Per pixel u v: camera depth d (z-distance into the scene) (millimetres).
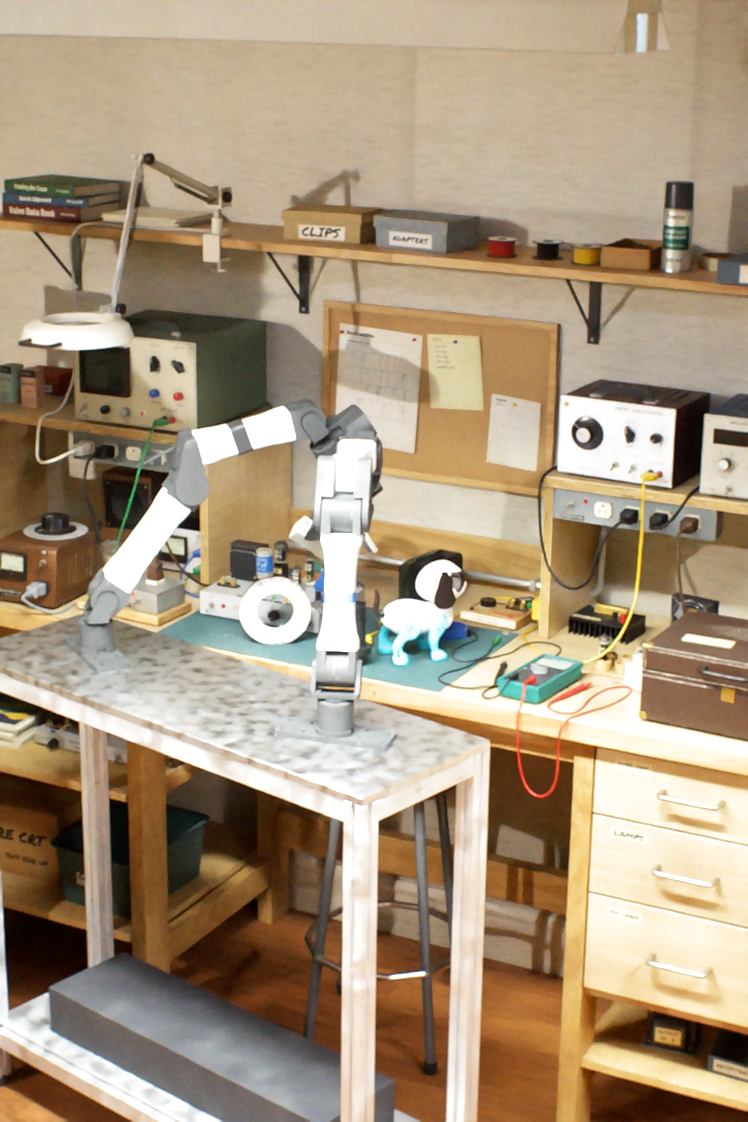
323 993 4419
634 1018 3957
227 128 4373
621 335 4062
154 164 3916
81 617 3969
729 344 3958
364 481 3331
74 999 3883
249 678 3648
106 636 3730
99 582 3721
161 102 4435
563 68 3975
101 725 3538
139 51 4429
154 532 3697
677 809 3556
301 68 4250
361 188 4255
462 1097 3547
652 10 2311
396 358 4305
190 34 2473
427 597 3840
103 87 4497
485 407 4236
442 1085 4060
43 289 4718
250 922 4741
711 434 3716
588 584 4159
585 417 3839
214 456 3677
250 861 4838
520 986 4457
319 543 3755
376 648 3927
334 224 4104
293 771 3237
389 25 2359
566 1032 3788
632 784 3587
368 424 3728
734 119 3838
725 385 3984
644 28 2314
